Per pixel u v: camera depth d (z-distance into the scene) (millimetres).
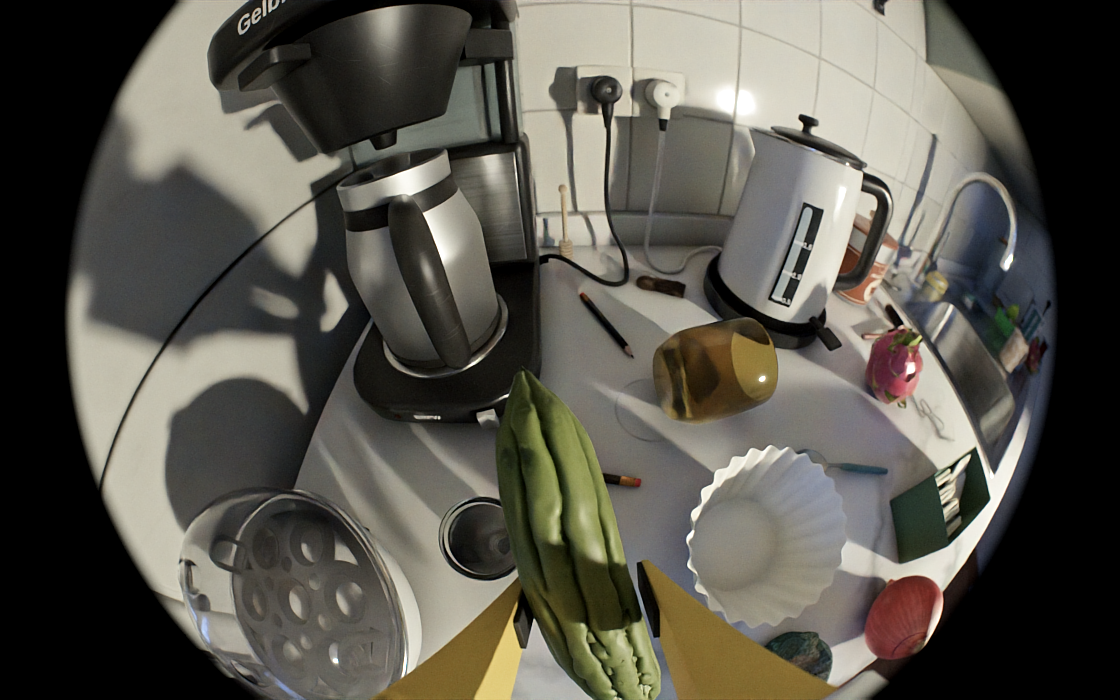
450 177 190
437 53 113
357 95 101
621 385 266
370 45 82
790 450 146
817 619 76
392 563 116
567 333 318
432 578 140
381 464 206
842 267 321
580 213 427
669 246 447
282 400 213
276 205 204
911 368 150
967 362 238
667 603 53
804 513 131
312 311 274
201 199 107
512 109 214
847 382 232
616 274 394
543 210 430
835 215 190
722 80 281
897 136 248
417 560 149
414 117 134
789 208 215
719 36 237
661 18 233
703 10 215
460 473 206
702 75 281
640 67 263
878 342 193
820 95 257
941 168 238
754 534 149
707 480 191
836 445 185
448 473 206
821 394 229
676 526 168
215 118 94
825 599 87
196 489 78
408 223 127
